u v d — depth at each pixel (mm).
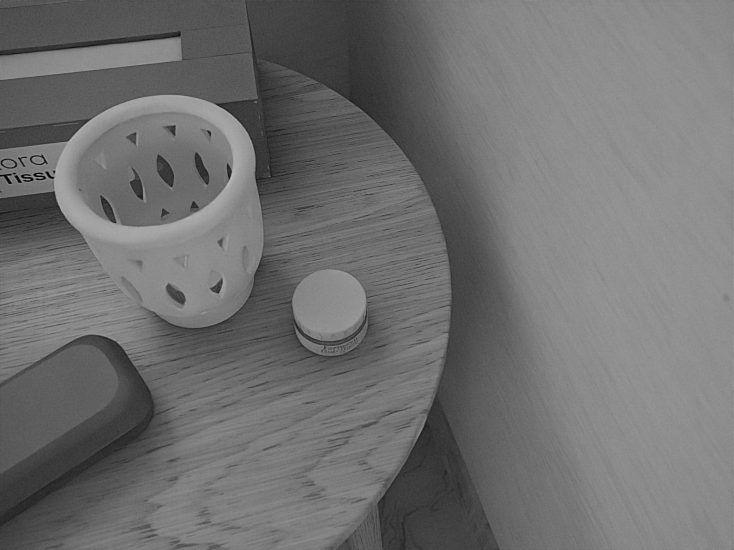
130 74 451
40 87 445
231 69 453
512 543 706
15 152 442
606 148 343
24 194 474
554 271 438
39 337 435
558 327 455
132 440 399
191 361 426
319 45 815
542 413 525
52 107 435
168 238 334
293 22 779
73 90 443
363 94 817
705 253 292
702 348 312
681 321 321
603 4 315
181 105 380
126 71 453
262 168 492
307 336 414
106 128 374
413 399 412
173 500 381
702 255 294
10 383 375
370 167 507
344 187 497
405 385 416
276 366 423
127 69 453
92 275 459
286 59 817
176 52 468
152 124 395
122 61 463
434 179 633
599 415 431
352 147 518
